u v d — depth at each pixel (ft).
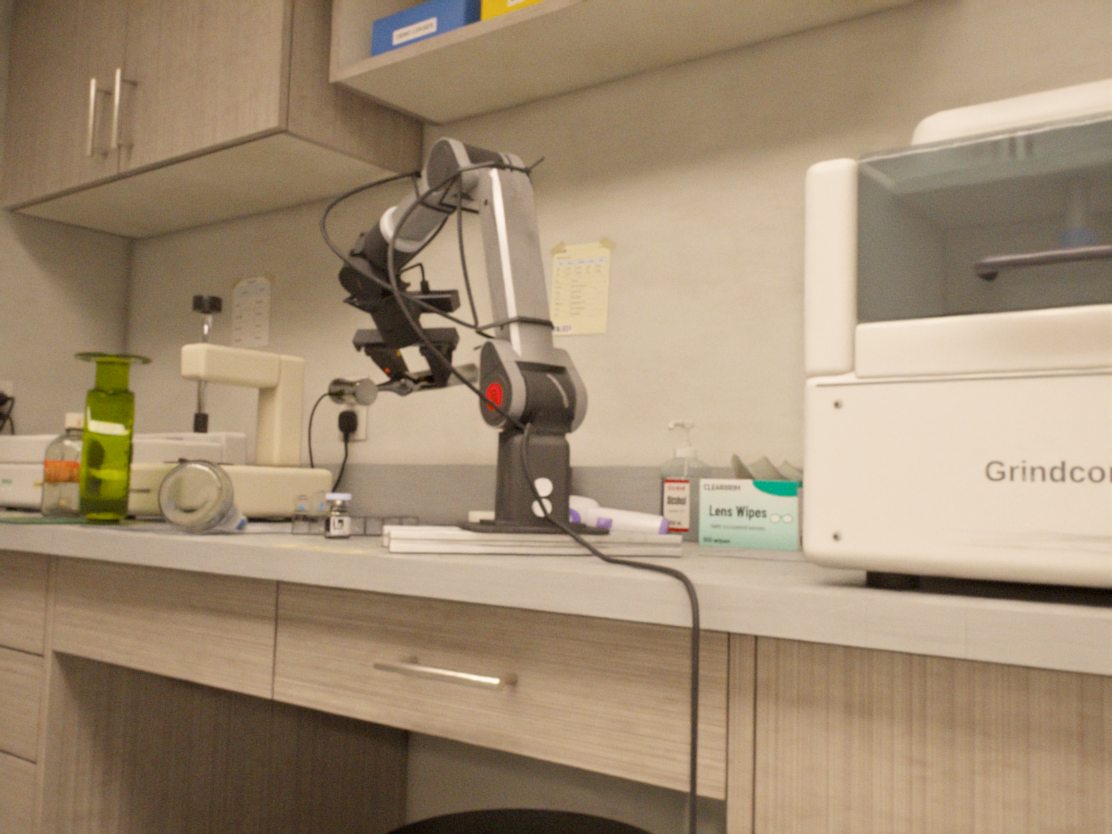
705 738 2.453
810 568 3.002
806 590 2.279
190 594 3.721
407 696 3.043
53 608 4.283
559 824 4.015
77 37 6.624
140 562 3.751
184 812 4.722
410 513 5.849
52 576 4.307
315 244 6.644
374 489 6.040
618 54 4.987
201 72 5.752
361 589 3.194
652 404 5.027
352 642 3.200
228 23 5.632
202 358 5.276
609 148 5.300
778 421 4.624
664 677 2.532
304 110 5.438
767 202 4.740
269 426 5.652
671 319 5.000
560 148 5.494
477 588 2.783
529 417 3.368
